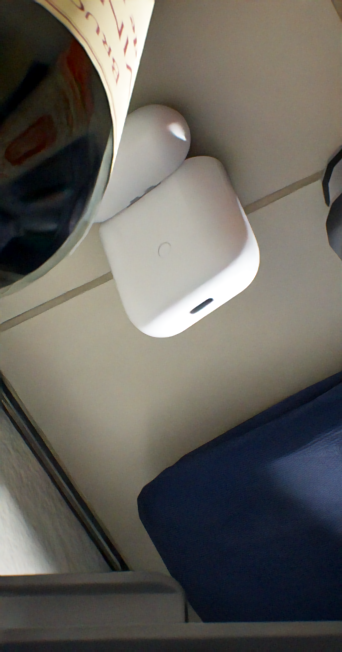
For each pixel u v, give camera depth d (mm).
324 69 403
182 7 397
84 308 445
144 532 484
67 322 448
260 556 455
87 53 255
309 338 444
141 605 185
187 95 409
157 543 460
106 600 186
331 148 414
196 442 466
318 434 431
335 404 428
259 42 400
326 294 436
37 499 456
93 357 453
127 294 402
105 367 454
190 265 391
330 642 175
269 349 447
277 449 435
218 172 406
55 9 254
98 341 450
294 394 446
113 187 403
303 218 425
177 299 394
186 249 393
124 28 291
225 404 458
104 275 439
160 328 400
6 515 431
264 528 449
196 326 445
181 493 443
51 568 445
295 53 401
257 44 401
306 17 396
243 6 396
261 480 439
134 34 304
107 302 443
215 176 404
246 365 450
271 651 175
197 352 449
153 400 459
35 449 471
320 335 443
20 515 440
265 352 447
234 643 175
